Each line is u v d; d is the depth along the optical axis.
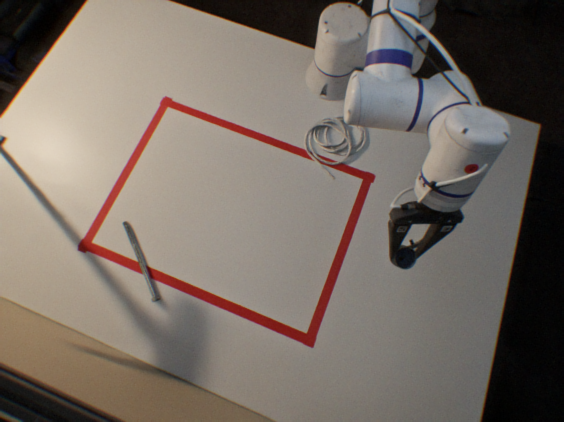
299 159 1.286
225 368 1.072
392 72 0.634
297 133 1.318
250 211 1.224
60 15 2.525
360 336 1.105
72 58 1.408
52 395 0.515
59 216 1.210
